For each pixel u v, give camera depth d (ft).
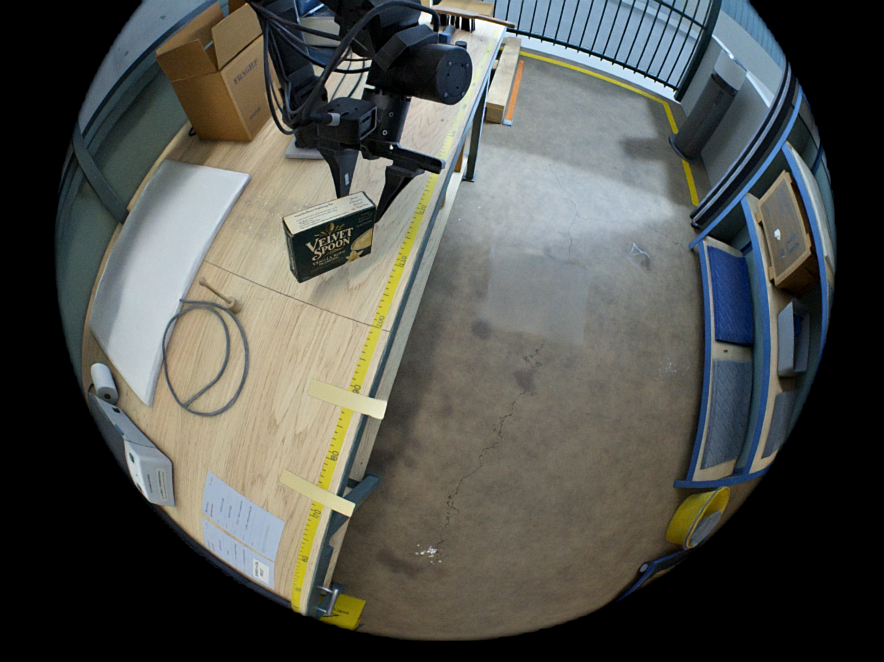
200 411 1.178
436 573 2.622
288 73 1.416
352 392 1.321
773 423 1.722
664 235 5.236
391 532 2.948
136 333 1.271
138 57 1.254
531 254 4.927
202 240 1.603
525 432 3.682
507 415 3.793
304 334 1.436
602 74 7.903
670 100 7.760
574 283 4.717
